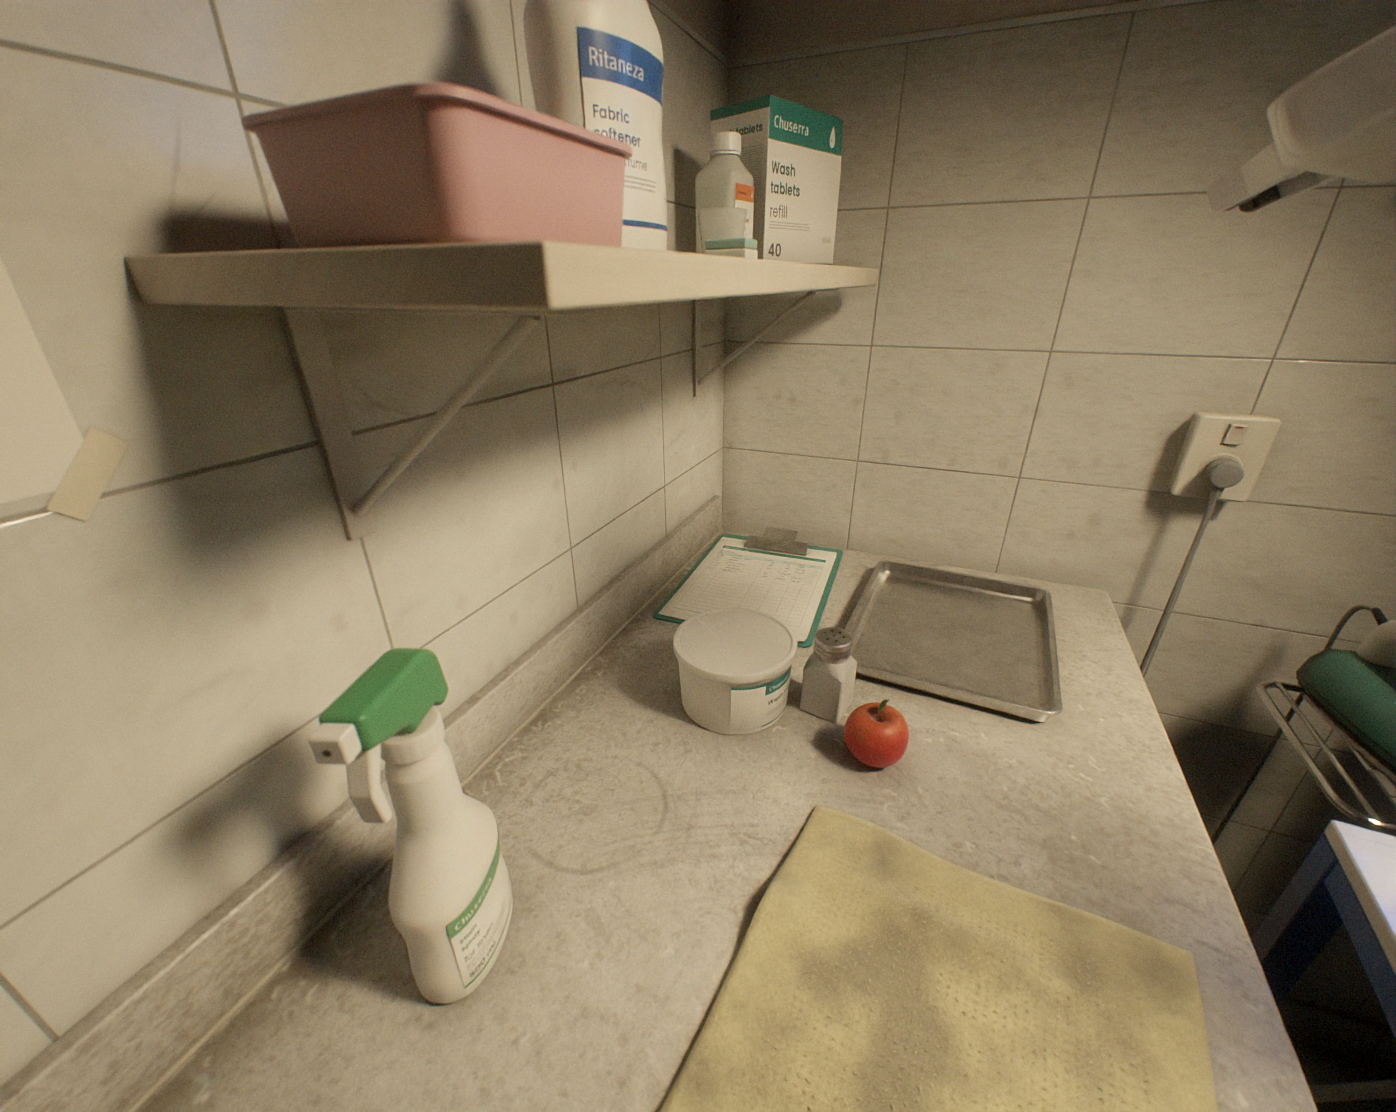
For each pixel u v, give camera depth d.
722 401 1.056
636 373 0.758
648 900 0.453
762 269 0.395
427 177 0.236
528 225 0.272
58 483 0.277
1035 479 0.912
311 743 0.269
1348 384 0.729
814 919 0.432
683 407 0.907
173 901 0.355
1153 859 0.483
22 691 0.278
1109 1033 0.368
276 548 0.376
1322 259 0.694
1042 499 0.919
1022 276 0.815
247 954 0.389
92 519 0.291
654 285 0.266
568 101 0.370
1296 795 0.948
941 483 0.970
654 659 0.741
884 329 0.910
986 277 0.832
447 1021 0.380
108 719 0.311
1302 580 0.829
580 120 0.375
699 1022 0.379
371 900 0.454
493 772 0.572
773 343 0.986
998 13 0.720
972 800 0.539
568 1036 0.372
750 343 0.870
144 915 0.342
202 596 0.342
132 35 0.274
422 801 0.342
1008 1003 0.384
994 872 0.473
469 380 0.327
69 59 0.257
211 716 0.357
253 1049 0.366
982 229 0.812
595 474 0.708
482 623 0.568
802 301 0.818
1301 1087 0.344
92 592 0.296
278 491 0.371
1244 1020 0.377
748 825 0.515
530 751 0.597
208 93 0.304
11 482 0.263
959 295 0.853
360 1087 0.348
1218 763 0.976
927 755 0.590
